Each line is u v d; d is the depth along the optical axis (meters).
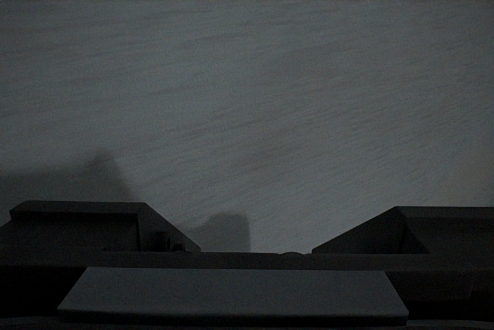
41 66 0.118
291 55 0.172
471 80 0.282
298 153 0.213
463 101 0.293
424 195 0.349
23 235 0.057
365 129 0.237
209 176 0.185
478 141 0.355
